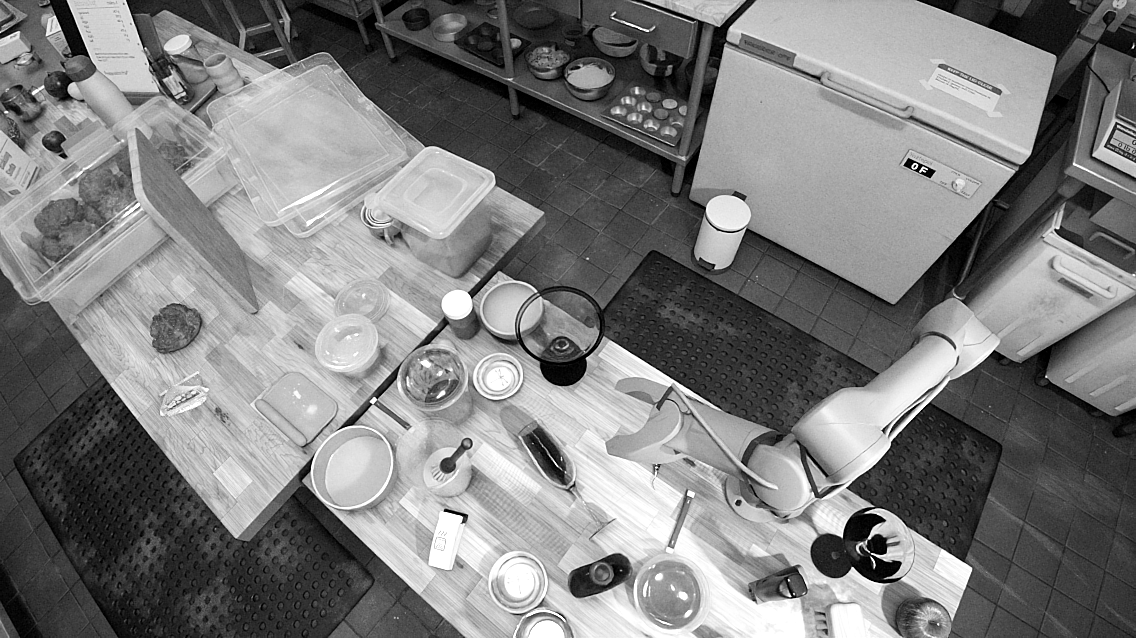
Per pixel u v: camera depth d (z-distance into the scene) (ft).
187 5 11.883
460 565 2.852
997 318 5.645
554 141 8.601
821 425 1.559
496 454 3.155
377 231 3.768
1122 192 3.859
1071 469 5.509
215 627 5.272
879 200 5.643
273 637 5.173
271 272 3.854
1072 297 4.835
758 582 2.562
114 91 4.148
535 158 8.430
